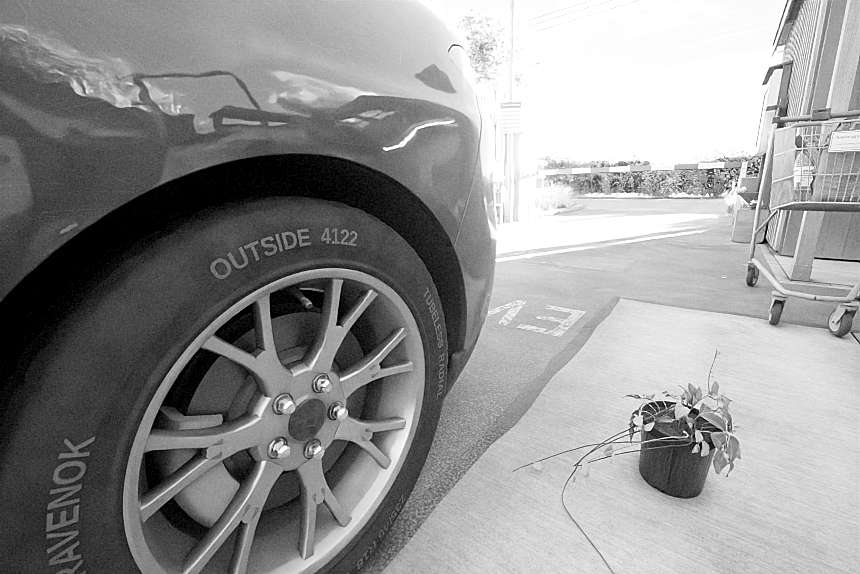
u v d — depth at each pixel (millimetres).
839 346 1496
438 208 649
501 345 1618
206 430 456
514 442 1005
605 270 2930
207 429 461
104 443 335
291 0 433
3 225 251
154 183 315
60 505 313
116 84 292
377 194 666
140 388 354
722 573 644
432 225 698
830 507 763
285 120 402
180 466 453
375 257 576
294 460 570
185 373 492
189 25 339
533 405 1172
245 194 682
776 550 679
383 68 543
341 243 517
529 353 1533
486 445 995
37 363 307
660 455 804
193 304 378
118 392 337
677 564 664
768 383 1246
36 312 366
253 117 375
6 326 463
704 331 1696
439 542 726
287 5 427
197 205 465
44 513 306
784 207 1907
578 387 1266
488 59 8753
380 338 727
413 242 783
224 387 505
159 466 465
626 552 691
